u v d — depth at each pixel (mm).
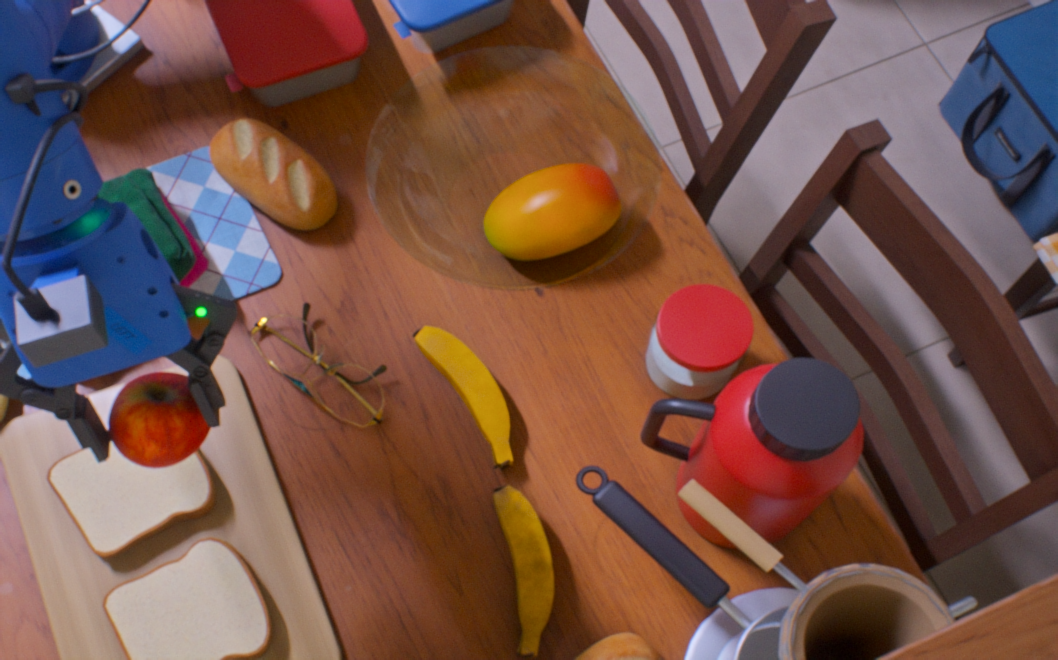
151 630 1084
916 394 1256
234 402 1184
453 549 1154
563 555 1154
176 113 1305
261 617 1090
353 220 1267
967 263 1117
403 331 1227
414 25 1269
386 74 1327
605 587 1145
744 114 1334
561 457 1186
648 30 1516
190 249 1190
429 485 1174
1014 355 1092
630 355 1224
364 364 1214
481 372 1181
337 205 1266
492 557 1152
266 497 1153
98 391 1199
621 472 1183
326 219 1258
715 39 1396
